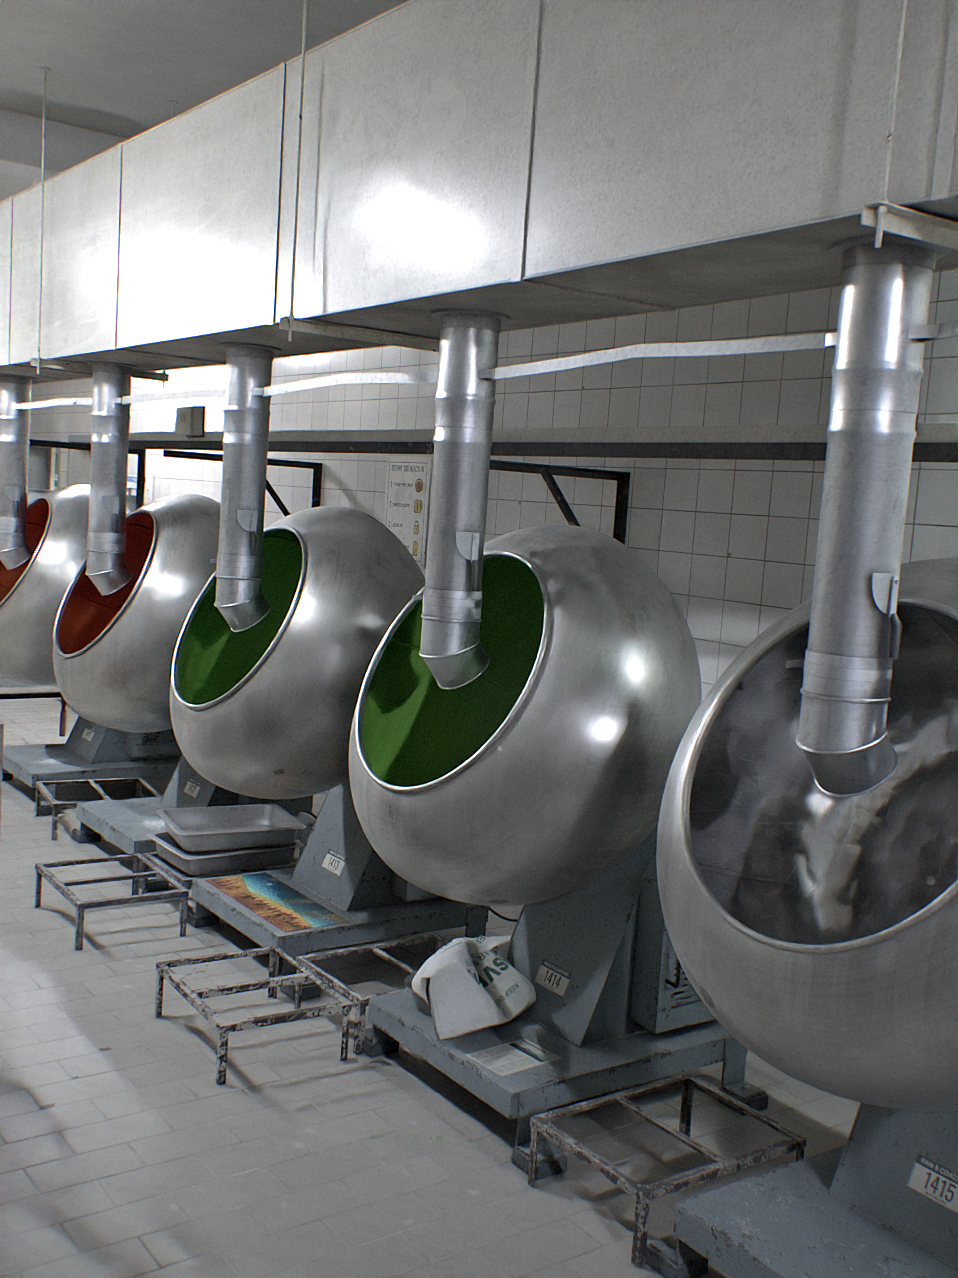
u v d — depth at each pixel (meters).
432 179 3.444
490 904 3.802
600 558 3.757
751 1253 2.967
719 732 3.344
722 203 2.613
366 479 7.623
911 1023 2.421
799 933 3.284
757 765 3.407
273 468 8.578
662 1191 3.267
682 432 4.107
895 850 3.297
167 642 5.762
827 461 2.632
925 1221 3.059
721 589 5.350
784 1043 2.623
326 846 5.453
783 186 2.487
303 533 4.955
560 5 3.020
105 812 6.452
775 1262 2.939
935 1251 3.017
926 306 2.557
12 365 6.491
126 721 5.999
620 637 3.557
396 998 4.309
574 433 4.532
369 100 3.699
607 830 3.558
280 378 8.488
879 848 3.330
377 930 5.081
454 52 3.360
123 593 6.817
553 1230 3.388
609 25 2.882
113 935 5.339
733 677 3.010
